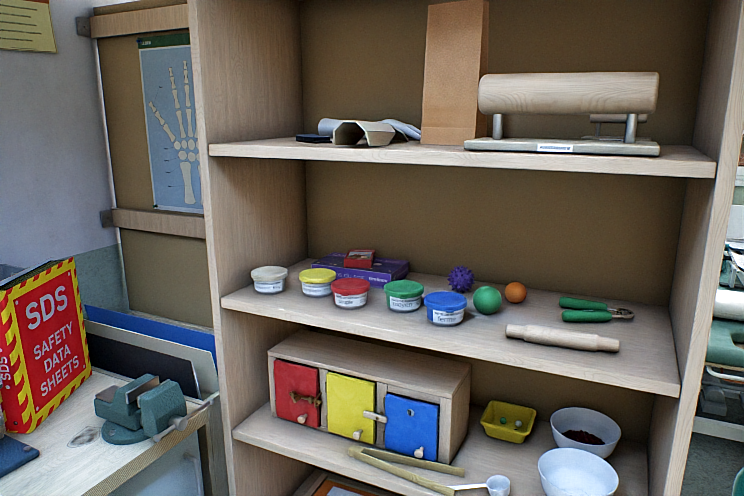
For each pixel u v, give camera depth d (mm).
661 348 866
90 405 1180
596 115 942
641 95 739
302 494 1469
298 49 1271
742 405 2570
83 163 1589
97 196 1645
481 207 1173
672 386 756
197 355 1302
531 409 1198
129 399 1022
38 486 920
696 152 814
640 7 954
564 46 1025
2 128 1367
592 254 1092
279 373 1188
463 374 1094
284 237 1304
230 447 1204
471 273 1219
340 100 1264
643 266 1053
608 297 1097
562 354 849
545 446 1129
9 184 1399
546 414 1217
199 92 1007
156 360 1271
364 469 1061
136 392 1036
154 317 1740
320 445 1138
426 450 1060
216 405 1264
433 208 1224
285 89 1241
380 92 1215
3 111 1364
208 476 1275
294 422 1220
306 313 1026
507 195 1141
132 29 1478
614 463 1070
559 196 1094
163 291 1696
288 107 1260
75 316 1248
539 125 1080
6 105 1369
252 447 1275
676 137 977
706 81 863
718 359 1989
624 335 918
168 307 1703
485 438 1159
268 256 1253
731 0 691
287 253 1323
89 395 1222
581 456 1009
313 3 1237
